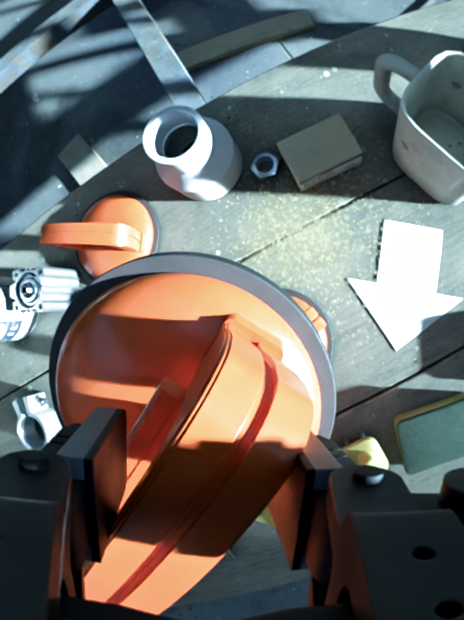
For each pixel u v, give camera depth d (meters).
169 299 0.142
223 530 0.073
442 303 0.424
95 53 1.457
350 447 0.416
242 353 0.087
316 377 0.152
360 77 0.441
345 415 0.451
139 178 0.509
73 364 0.152
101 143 1.440
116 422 0.087
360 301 0.447
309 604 0.056
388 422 0.439
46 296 0.463
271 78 0.467
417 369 0.432
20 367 0.560
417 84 0.319
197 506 0.074
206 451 0.072
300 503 0.068
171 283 0.145
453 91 0.359
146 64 1.398
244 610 1.328
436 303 0.425
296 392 0.084
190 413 0.073
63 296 0.496
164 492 0.072
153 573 0.076
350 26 1.211
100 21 1.456
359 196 0.448
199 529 0.073
